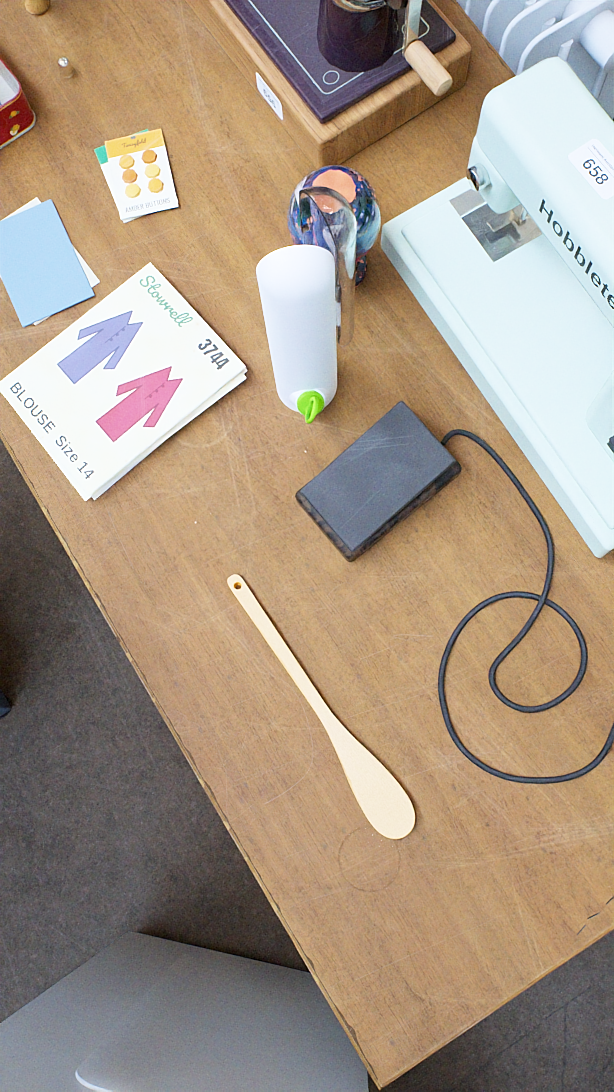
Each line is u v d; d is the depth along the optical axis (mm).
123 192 1101
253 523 1013
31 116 1121
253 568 1002
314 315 825
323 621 987
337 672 975
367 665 975
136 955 1399
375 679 972
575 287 996
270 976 1429
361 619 986
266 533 1010
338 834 940
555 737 951
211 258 1084
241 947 1597
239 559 1005
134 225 1097
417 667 972
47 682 1709
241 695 974
